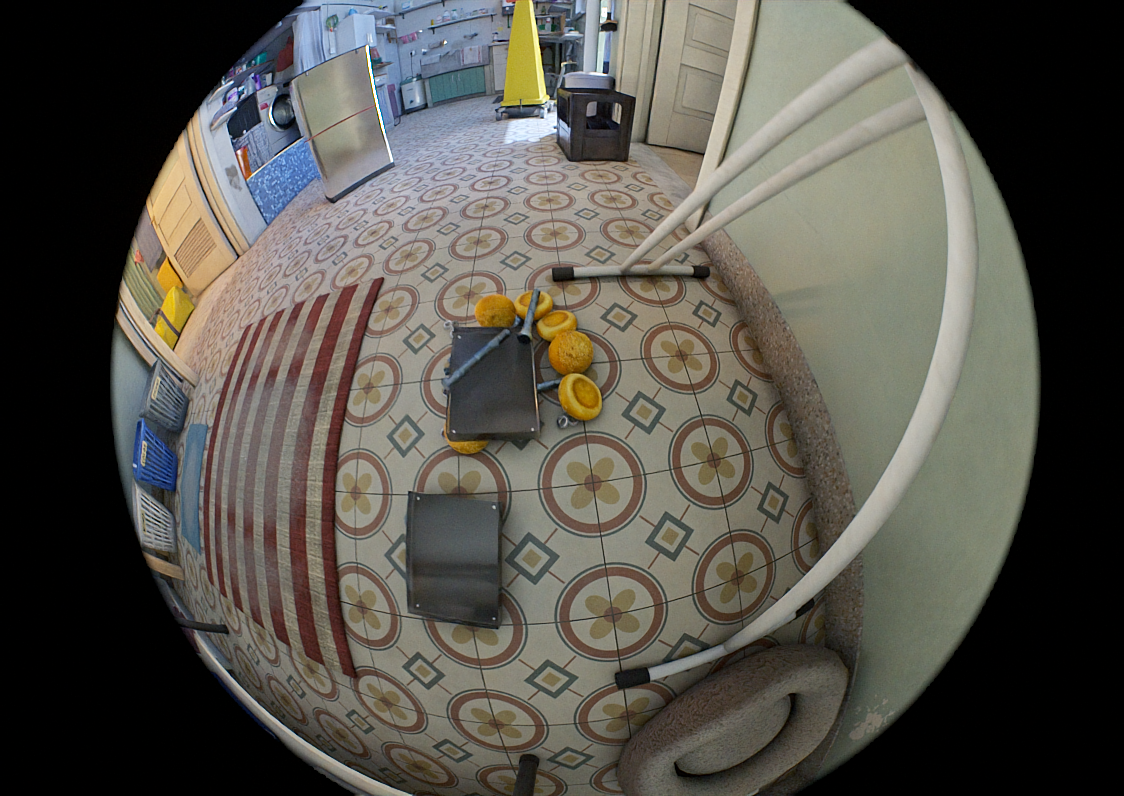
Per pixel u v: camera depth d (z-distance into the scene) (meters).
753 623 0.222
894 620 0.114
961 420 0.104
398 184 0.928
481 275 0.610
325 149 0.683
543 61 2.273
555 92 2.046
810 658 0.175
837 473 0.332
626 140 0.913
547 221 0.721
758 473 0.417
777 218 0.406
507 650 0.284
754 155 0.157
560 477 0.414
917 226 0.131
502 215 0.738
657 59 0.799
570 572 0.348
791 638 0.264
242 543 0.258
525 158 0.990
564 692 0.251
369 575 0.313
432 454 0.419
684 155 1.138
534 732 0.203
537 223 0.715
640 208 0.781
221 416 0.388
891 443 0.228
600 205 0.776
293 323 0.540
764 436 0.449
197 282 0.672
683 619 0.310
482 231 0.698
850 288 0.286
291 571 0.273
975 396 0.081
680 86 0.849
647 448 0.438
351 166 0.871
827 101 0.065
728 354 0.529
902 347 0.206
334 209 0.888
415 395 0.466
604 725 0.215
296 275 0.656
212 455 0.328
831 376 0.353
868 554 0.229
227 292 0.682
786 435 0.449
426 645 0.271
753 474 0.416
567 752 0.178
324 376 0.470
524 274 0.612
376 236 0.718
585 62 1.355
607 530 0.378
